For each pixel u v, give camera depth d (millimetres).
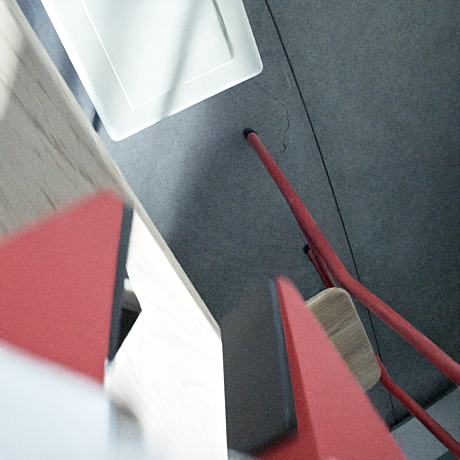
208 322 349
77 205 65
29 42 221
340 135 1232
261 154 1067
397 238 1496
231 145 1154
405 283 1625
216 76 758
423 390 2084
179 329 344
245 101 1107
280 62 1082
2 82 226
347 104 1191
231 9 709
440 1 1113
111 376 348
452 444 870
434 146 1351
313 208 1327
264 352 72
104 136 1050
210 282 1350
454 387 2146
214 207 1229
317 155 1243
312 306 820
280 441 62
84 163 261
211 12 699
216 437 427
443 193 1462
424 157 1360
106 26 665
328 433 60
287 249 1374
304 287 1474
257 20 1015
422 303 1721
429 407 2135
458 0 1126
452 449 866
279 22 1031
